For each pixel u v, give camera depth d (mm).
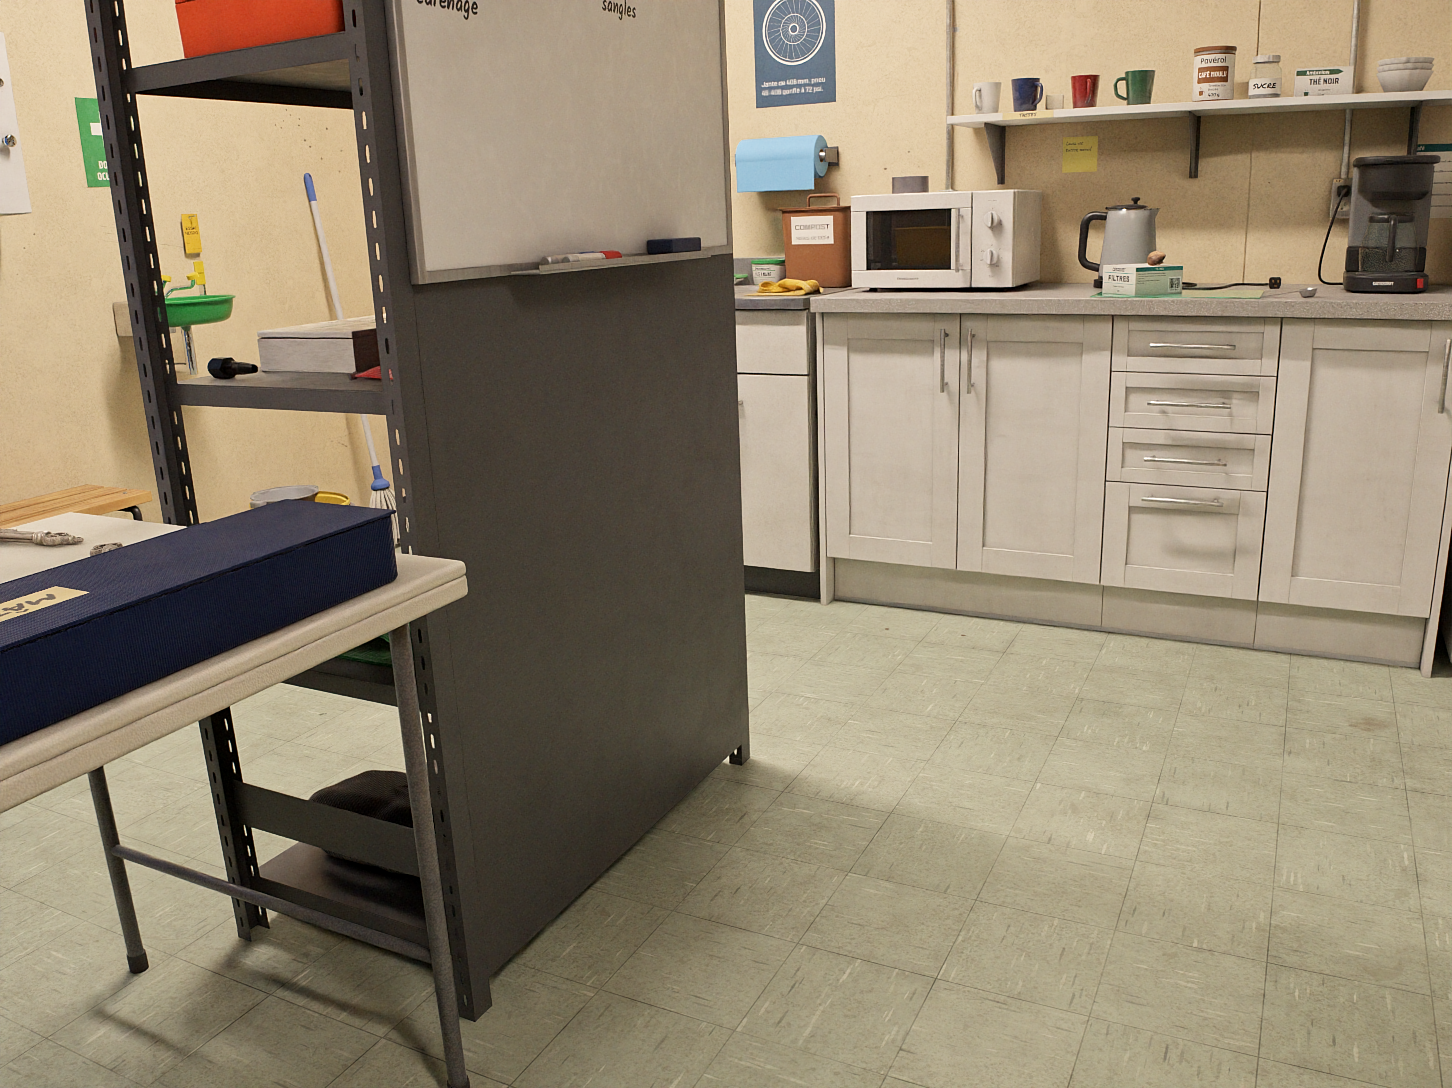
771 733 2591
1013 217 3040
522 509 1669
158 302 1637
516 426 1638
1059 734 2527
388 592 1254
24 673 903
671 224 1950
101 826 1729
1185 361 2799
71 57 3167
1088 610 3136
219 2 1472
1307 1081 1482
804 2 3569
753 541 3454
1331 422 2692
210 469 3743
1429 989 1642
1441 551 2647
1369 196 2739
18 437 3147
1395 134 2958
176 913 1963
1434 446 2598
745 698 2427
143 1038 1648
